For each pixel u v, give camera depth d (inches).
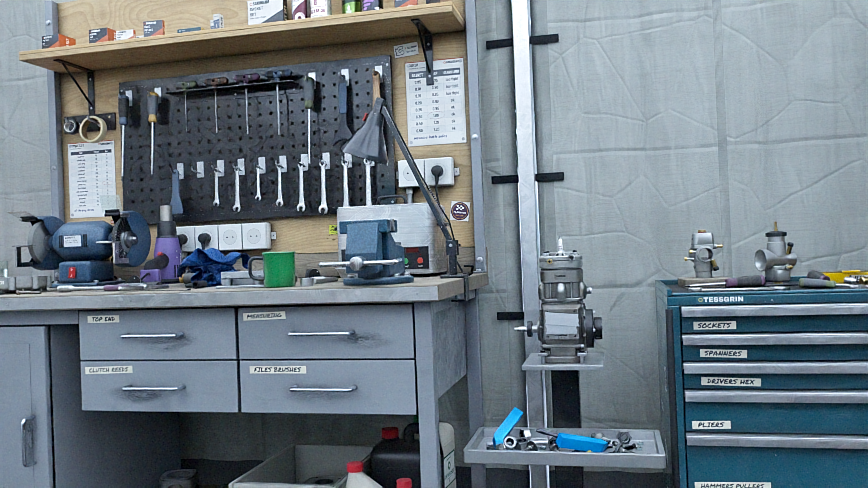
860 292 64.64
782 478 66.15
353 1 91.27
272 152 96.92
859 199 84.62
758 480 66.61
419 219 82.15
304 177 95.90
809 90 85.80
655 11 89.48
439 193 92.56
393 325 67.67
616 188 90.49
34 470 76.45
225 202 98.46
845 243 85.24
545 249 92.26
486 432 75.58
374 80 92.11
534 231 91.02
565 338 72.21
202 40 91.65
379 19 86.14
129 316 73.91
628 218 90.27
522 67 91.36
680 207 88.98
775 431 66.28
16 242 110.79
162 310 73.07
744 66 87.63
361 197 94.13
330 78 95.09
